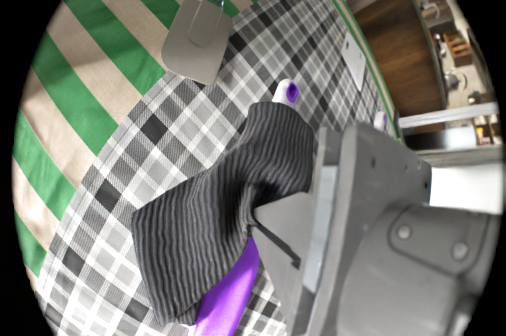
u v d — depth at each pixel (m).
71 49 0.093
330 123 0.270
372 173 0.054
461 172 0.367
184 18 0.146
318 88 0.258
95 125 0.113
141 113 0.135
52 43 0.079
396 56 1.132
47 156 0.087
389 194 0.057
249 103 0.193
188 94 0.157
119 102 0.124
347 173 0.053
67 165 0.099
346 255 0.050
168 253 0.132
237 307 0.168
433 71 0.973
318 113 0.254
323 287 0.053
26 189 0.073
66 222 0.096
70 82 0.097
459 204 0.337
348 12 0.355
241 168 0.152
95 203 0.112
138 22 0.128
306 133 0.194
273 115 0.173
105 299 0.109
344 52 0.310
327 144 0.067
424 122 0.395
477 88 2.027
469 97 2.012
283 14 0.227
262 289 0.196
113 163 0.122
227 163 0.144
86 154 0.109
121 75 0.124
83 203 0.106
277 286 0.094
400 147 0.060
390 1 0.851
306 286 0.065
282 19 0.225
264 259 0.116
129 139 0.129
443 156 0.419
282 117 0.176
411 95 1.269
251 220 0.138
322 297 0.052
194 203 0.138
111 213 0.120
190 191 0.147
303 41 0.246
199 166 0.163
